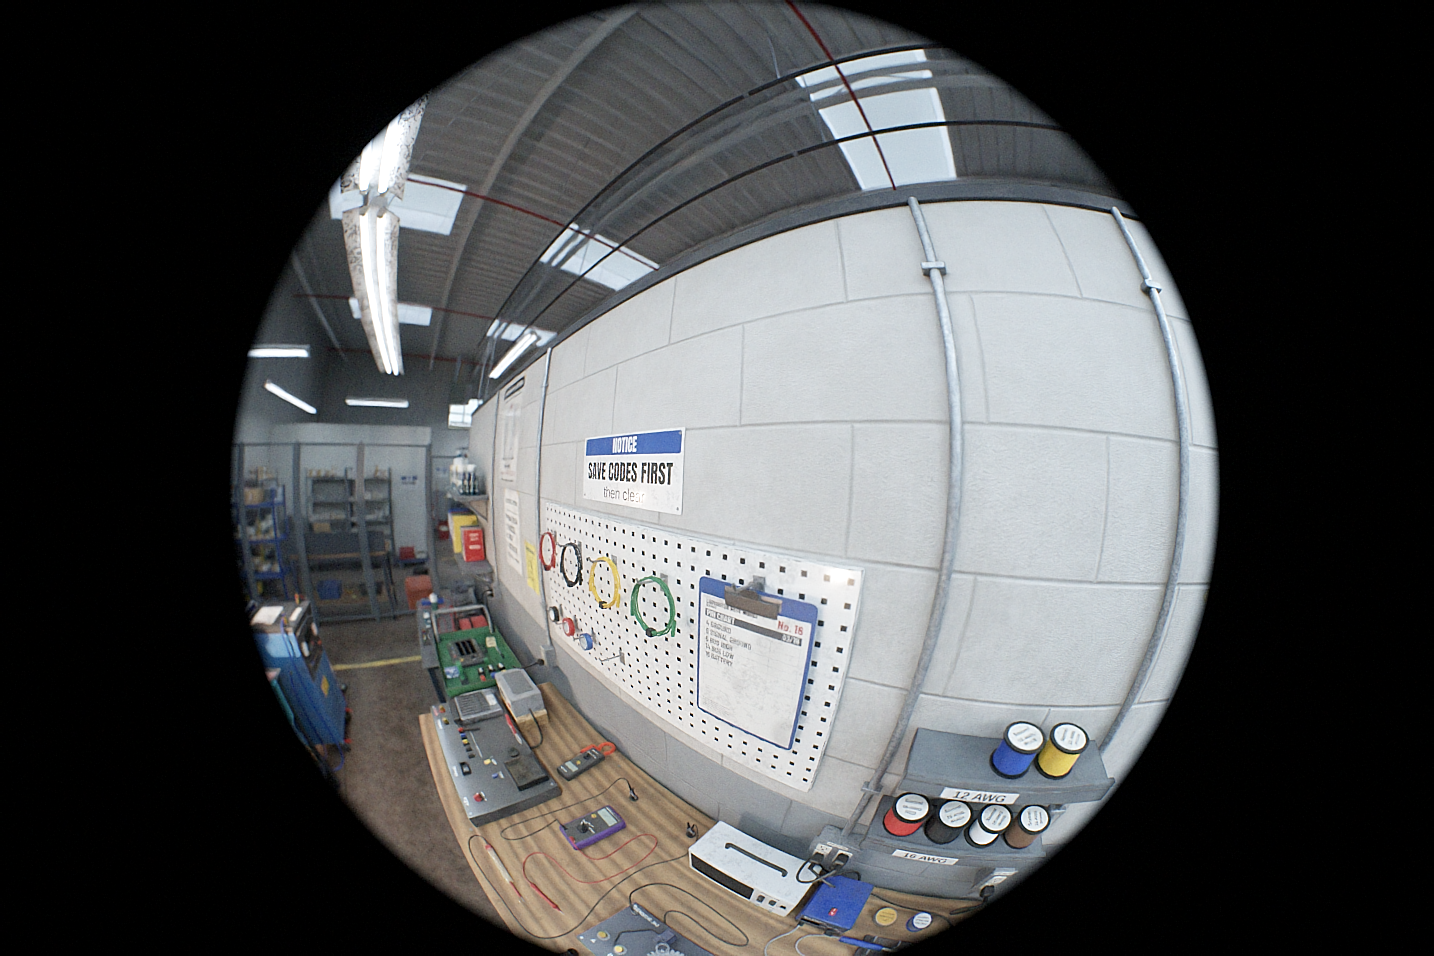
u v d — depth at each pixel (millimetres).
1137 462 169
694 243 3740
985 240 279
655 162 2112
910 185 1963
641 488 733
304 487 2186
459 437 7430
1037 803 120
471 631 1438
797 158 2018
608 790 685
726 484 589
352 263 423
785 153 1985
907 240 360
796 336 497
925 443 383
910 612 391
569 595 962
